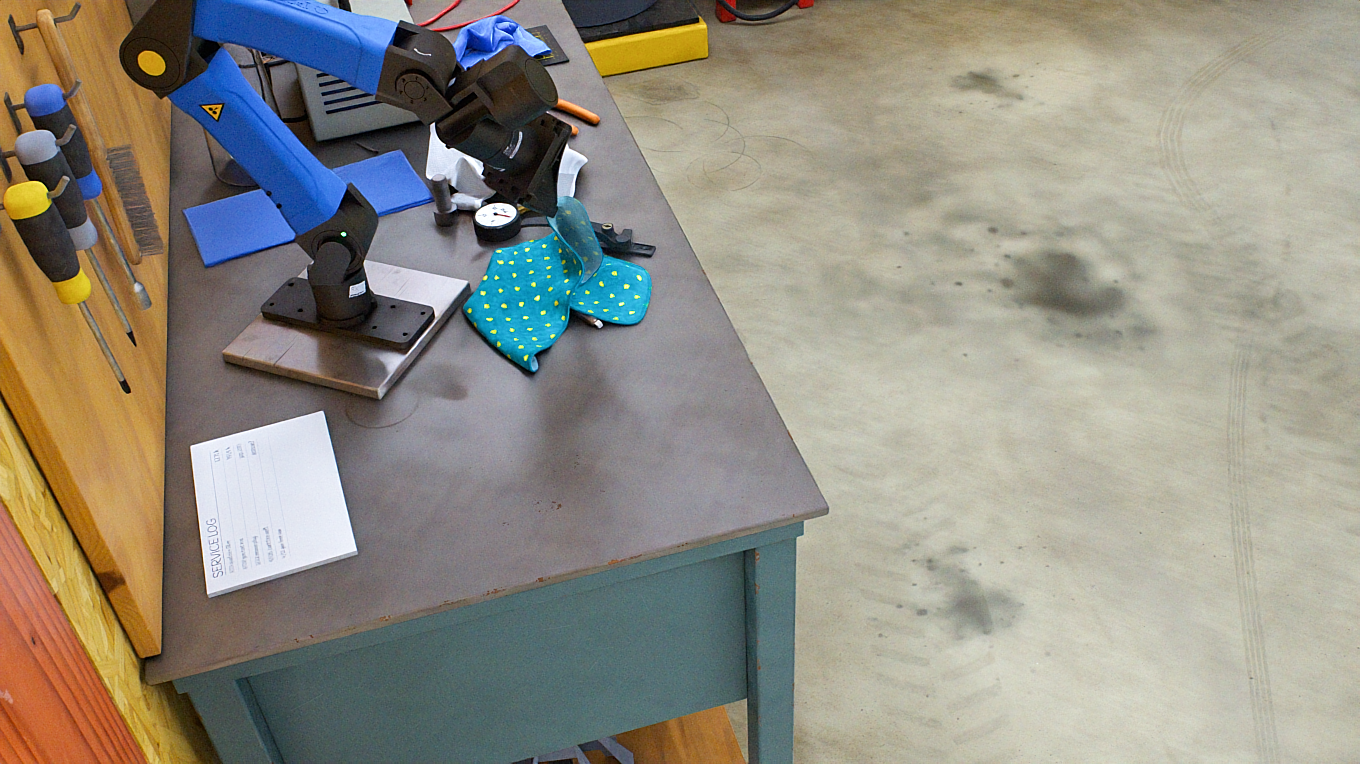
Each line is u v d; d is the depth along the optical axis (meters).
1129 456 2.542
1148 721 2.090
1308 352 2.745
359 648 1.278
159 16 1.219
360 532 1.264
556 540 1.242
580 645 1.370
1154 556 2.348
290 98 1.944
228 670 1.188
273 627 1.181
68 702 0.952
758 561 1.310
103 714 1.027
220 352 1.490
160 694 1.207
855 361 2.802
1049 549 2.374
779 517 1.249
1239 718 2.085
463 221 1.668
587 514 1.266
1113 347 2.791
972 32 3.927
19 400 0.956
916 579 2.337
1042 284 2.968
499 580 1.208
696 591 1.367
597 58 3.785
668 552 1.232
